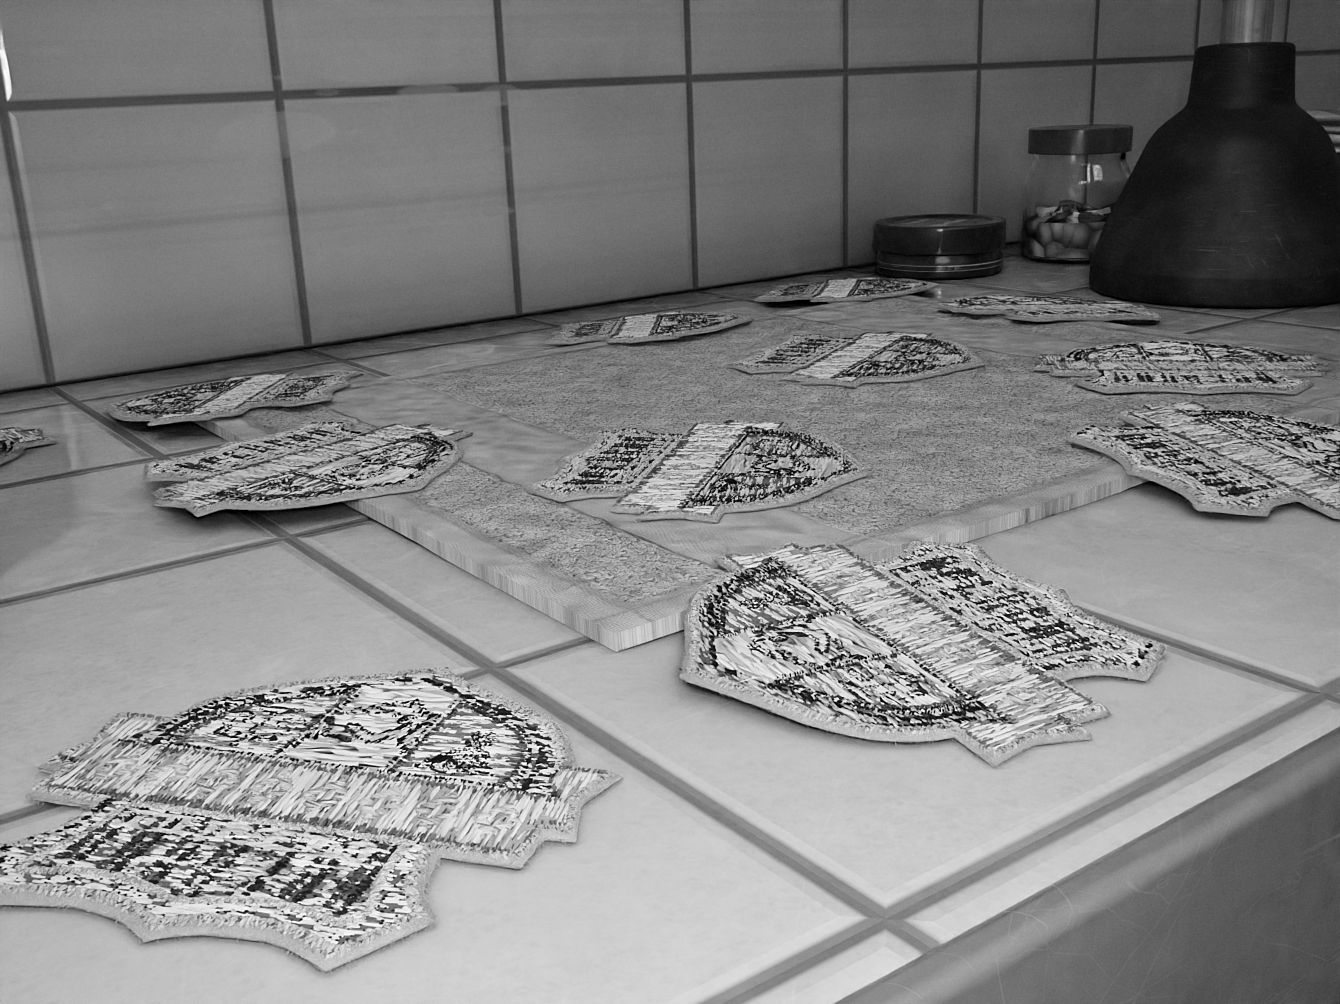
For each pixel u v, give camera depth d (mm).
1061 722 238
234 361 598
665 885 197
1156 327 592
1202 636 275
